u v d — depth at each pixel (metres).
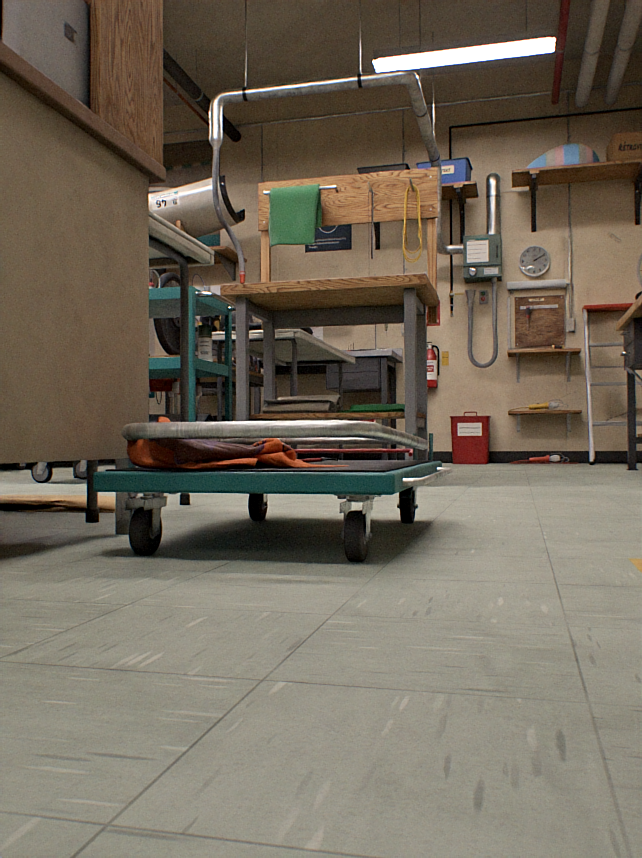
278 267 7.060
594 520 1.756
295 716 0.507
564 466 5.599
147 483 1.199
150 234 2.064
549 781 0.408
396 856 0.335
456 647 0.675
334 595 0.909
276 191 3.720
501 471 4.714
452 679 0.584
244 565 1.136
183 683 0.578
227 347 3.827
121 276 1.477
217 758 0.440
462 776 0.415
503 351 6.569
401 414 3.238
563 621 0.771
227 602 0.872
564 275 6.464
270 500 2.427
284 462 1.215
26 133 1.194
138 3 1.523
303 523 1.726
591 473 4.344
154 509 1.247
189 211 6.580
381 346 6.819
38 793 0.397
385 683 0.576
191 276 7.261
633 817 0.368
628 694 0.547
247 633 0.729
